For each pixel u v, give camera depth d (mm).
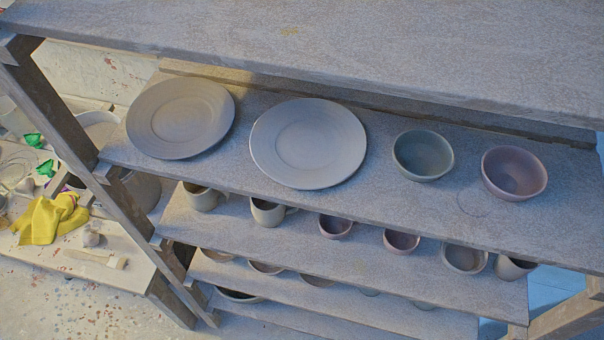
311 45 459
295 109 787
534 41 453
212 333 1777
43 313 1844
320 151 739
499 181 693
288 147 746
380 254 971
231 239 1003
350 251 977
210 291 1882
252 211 983
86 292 1894
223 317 1814
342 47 455
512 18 477
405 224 661
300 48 456
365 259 965
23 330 1803
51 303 1869
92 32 484
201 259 1315
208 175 726
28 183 1421
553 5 489
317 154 735
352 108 806
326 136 758
